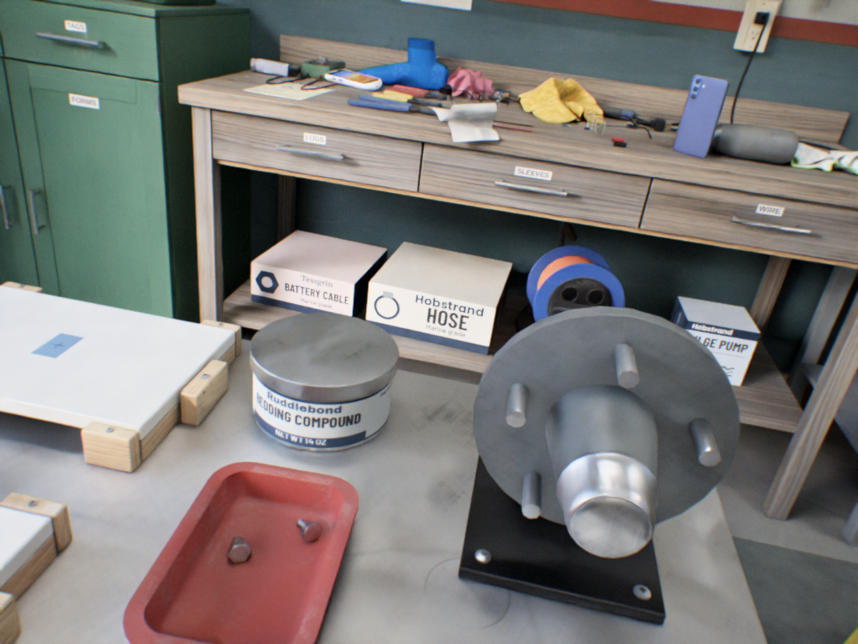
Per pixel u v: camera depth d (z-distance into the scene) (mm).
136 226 1758
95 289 1866
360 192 2157
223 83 1570
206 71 1790
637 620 450
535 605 451
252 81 1648
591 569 472
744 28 1751
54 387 550
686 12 1783
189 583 429
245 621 411
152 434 538
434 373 2133
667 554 508
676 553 510
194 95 1478
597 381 400
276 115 1464
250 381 651
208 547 455
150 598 388
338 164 1507
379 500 524
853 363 1487
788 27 1757
